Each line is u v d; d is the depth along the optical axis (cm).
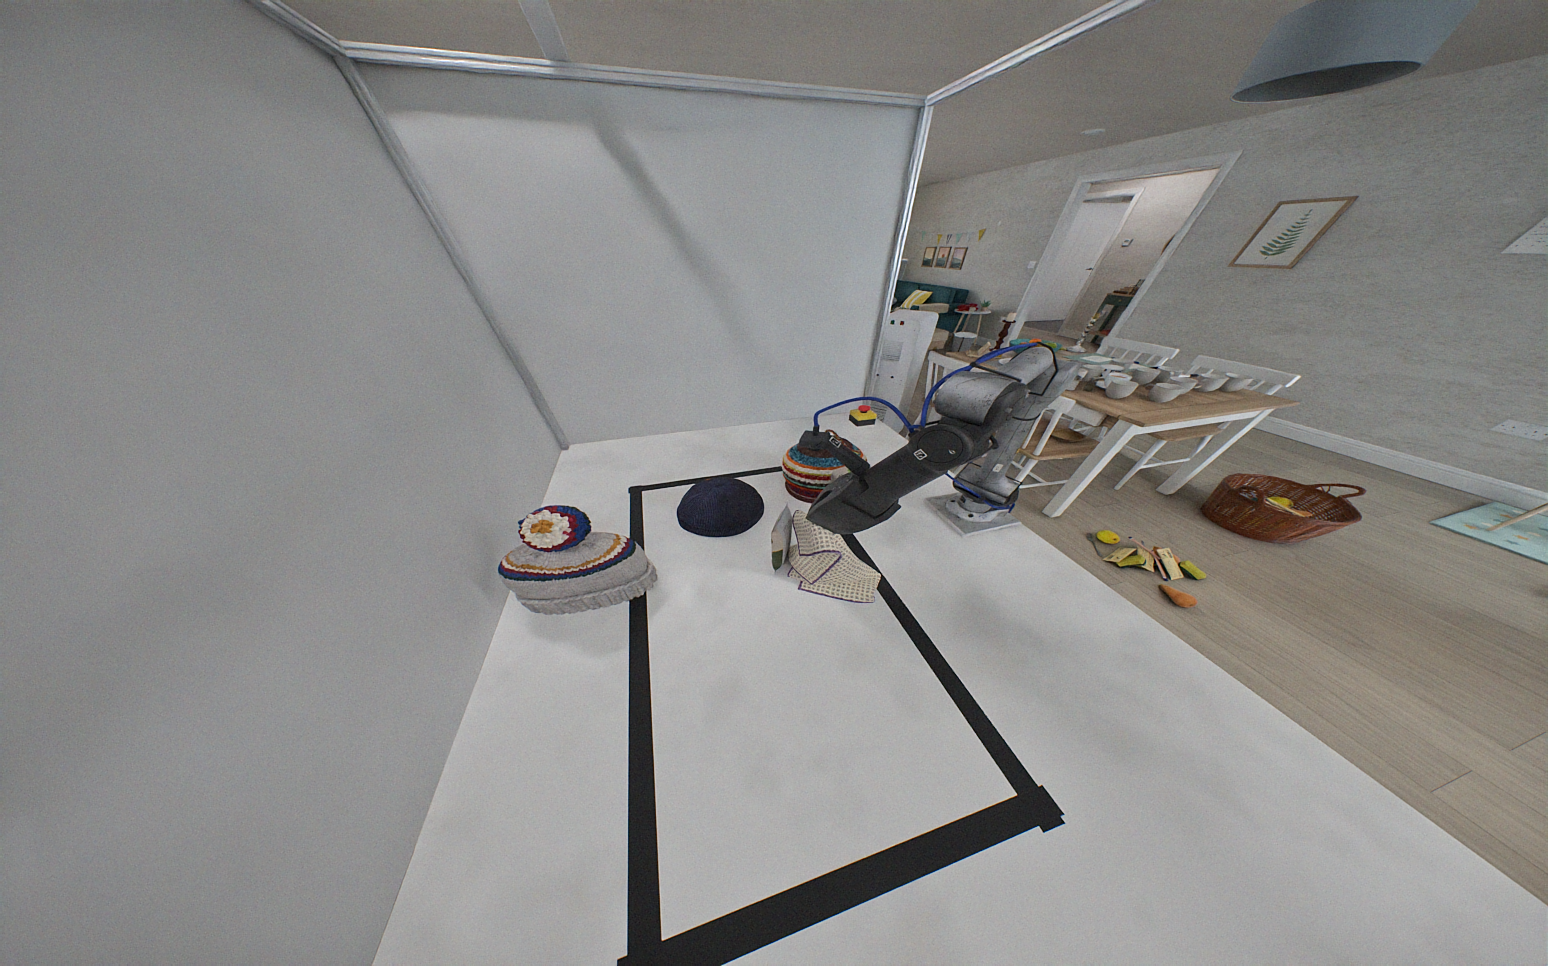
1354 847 38.6
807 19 136.4
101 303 26.4
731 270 93.4
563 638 59.6
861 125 79.7
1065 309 641.5
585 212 78.2
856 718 49.3
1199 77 187.0
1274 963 32.4
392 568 44.6
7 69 24.8
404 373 54.8
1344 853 38.2
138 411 26.9
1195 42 153.9
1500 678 117.5
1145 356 330.6
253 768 28.2
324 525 37.9
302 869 29.6
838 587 67.0
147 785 23.2
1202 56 165.7
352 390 45.2
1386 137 204.3
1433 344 204.8
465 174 69.8
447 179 69.7
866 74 181.2
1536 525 178.2
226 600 29.1
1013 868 37.4
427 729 43.9
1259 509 163.1
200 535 28.5
